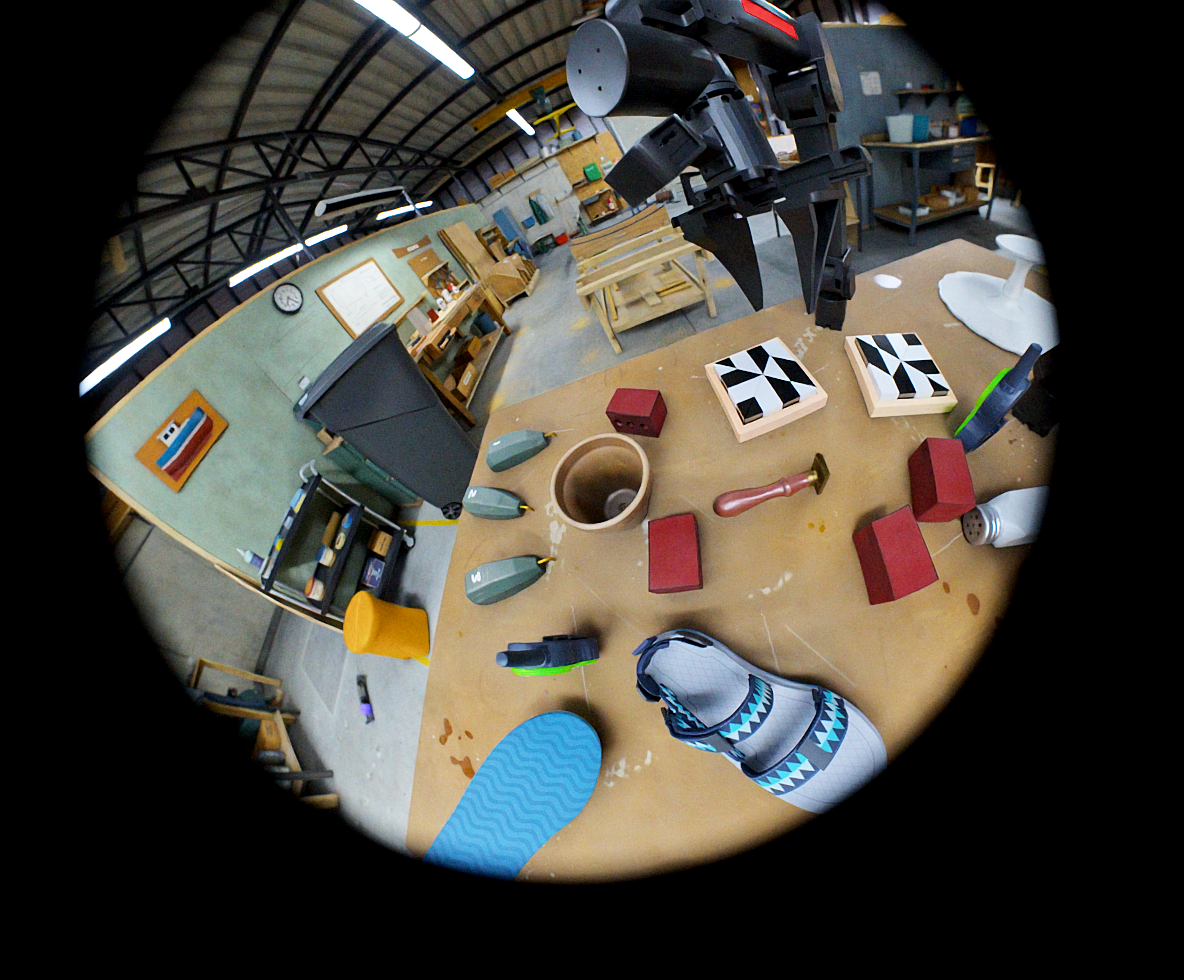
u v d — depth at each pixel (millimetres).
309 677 789
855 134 862
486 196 6426
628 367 534
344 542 1123
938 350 164
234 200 1187
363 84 1397
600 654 204
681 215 199
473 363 2923
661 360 500
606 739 122
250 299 1046
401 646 801
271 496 976
